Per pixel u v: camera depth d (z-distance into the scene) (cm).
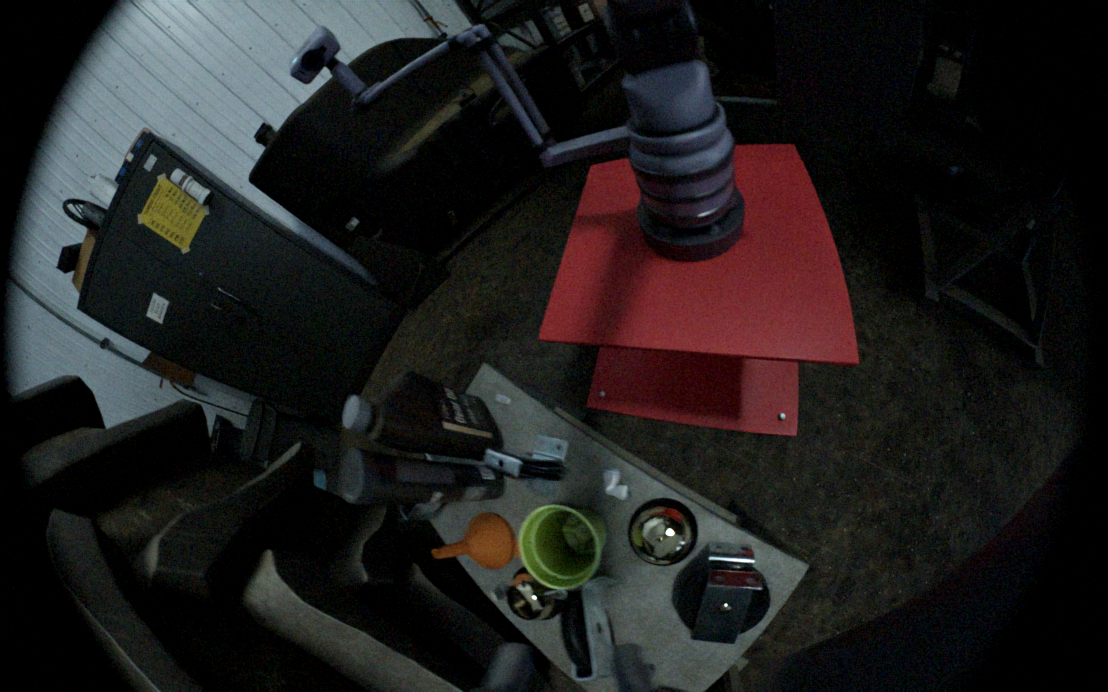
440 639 29.4
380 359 167.1
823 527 43.2
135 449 10.3
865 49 16.7
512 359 113.7
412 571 36.5
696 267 43.6
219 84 54.4
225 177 84.3
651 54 20.9
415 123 120.9
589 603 22.9
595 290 51.4
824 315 30.2
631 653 7.1
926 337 41.8
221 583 10.5
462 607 36.3
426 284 161.9
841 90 27.4
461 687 18.2
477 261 156.8
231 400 122.5
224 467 25.2
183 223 56.8
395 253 146.9
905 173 55.3
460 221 164.9
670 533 23.3
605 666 16.6
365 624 18.8
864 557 32.9
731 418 67.2
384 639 18.5
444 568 47.8
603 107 180.5
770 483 55.8
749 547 21.2
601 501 32.0
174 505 12.5
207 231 68.1
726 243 40.1
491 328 127.2
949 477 25.1
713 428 69.6
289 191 97.6
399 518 106.1
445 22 130.6
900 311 49.3
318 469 152.1
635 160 35.6
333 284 129.6
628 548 27.8
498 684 5.5
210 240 70.7
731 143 29.2
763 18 59.3
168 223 50.3
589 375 95.1
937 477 27.9
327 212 117.2
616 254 52.7
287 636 12.3
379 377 159.1
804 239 35.4
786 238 37.2
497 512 37.4
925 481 30.1
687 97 24.2
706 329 38.8
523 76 110.9
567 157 43.7
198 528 11.6
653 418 78.0
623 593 25.3
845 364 26.8
